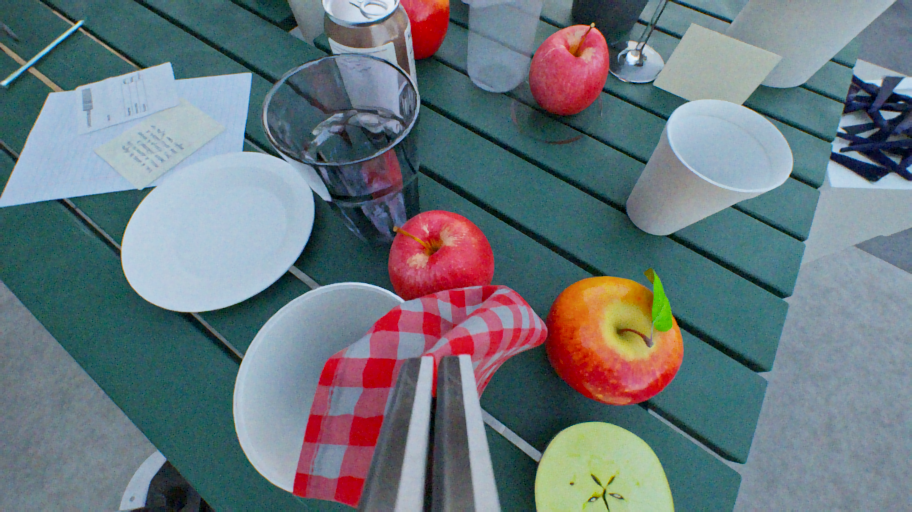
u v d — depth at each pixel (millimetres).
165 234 267
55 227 275
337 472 124
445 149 319
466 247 194
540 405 226
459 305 182
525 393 229
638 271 270
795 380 942
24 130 317
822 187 628
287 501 201
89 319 244
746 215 295
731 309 258
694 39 325
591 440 190
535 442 217
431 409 74
